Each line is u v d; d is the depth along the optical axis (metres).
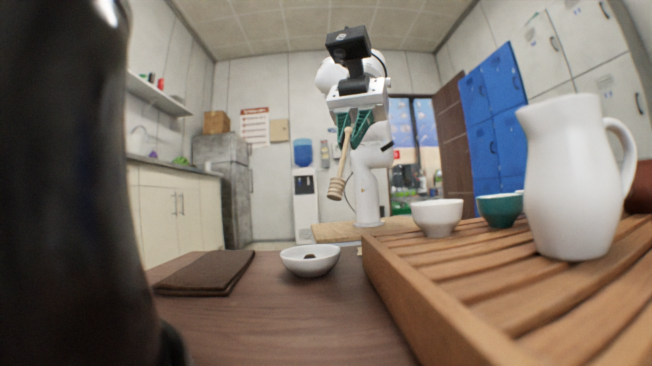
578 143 0.089
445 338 0.081
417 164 11.725
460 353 0.068
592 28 0.689
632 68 0.515
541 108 0.107
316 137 3.314
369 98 0.346
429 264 0.156
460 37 2.677
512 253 0.135
